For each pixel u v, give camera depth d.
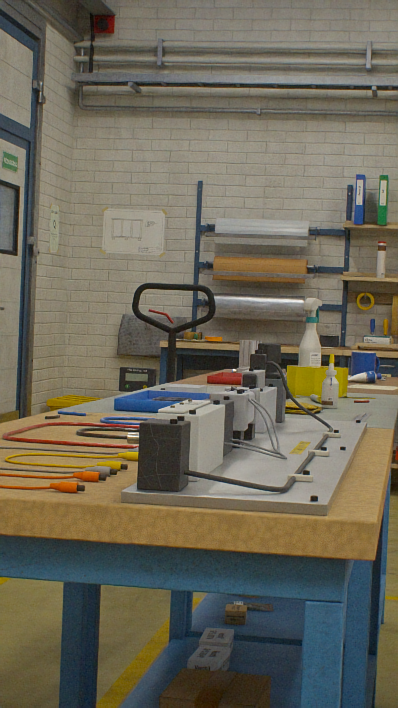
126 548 1.414
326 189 9.098
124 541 1.383
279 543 1.358
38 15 8.357
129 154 9.304
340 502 1.471
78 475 1.556
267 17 9.133
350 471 1.778
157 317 9.232
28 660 4.143
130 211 9.311
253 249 9.185
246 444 1.963
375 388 3.997
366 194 9.057
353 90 9.054
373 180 9.047
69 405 8.749
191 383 3.848
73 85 9.301
